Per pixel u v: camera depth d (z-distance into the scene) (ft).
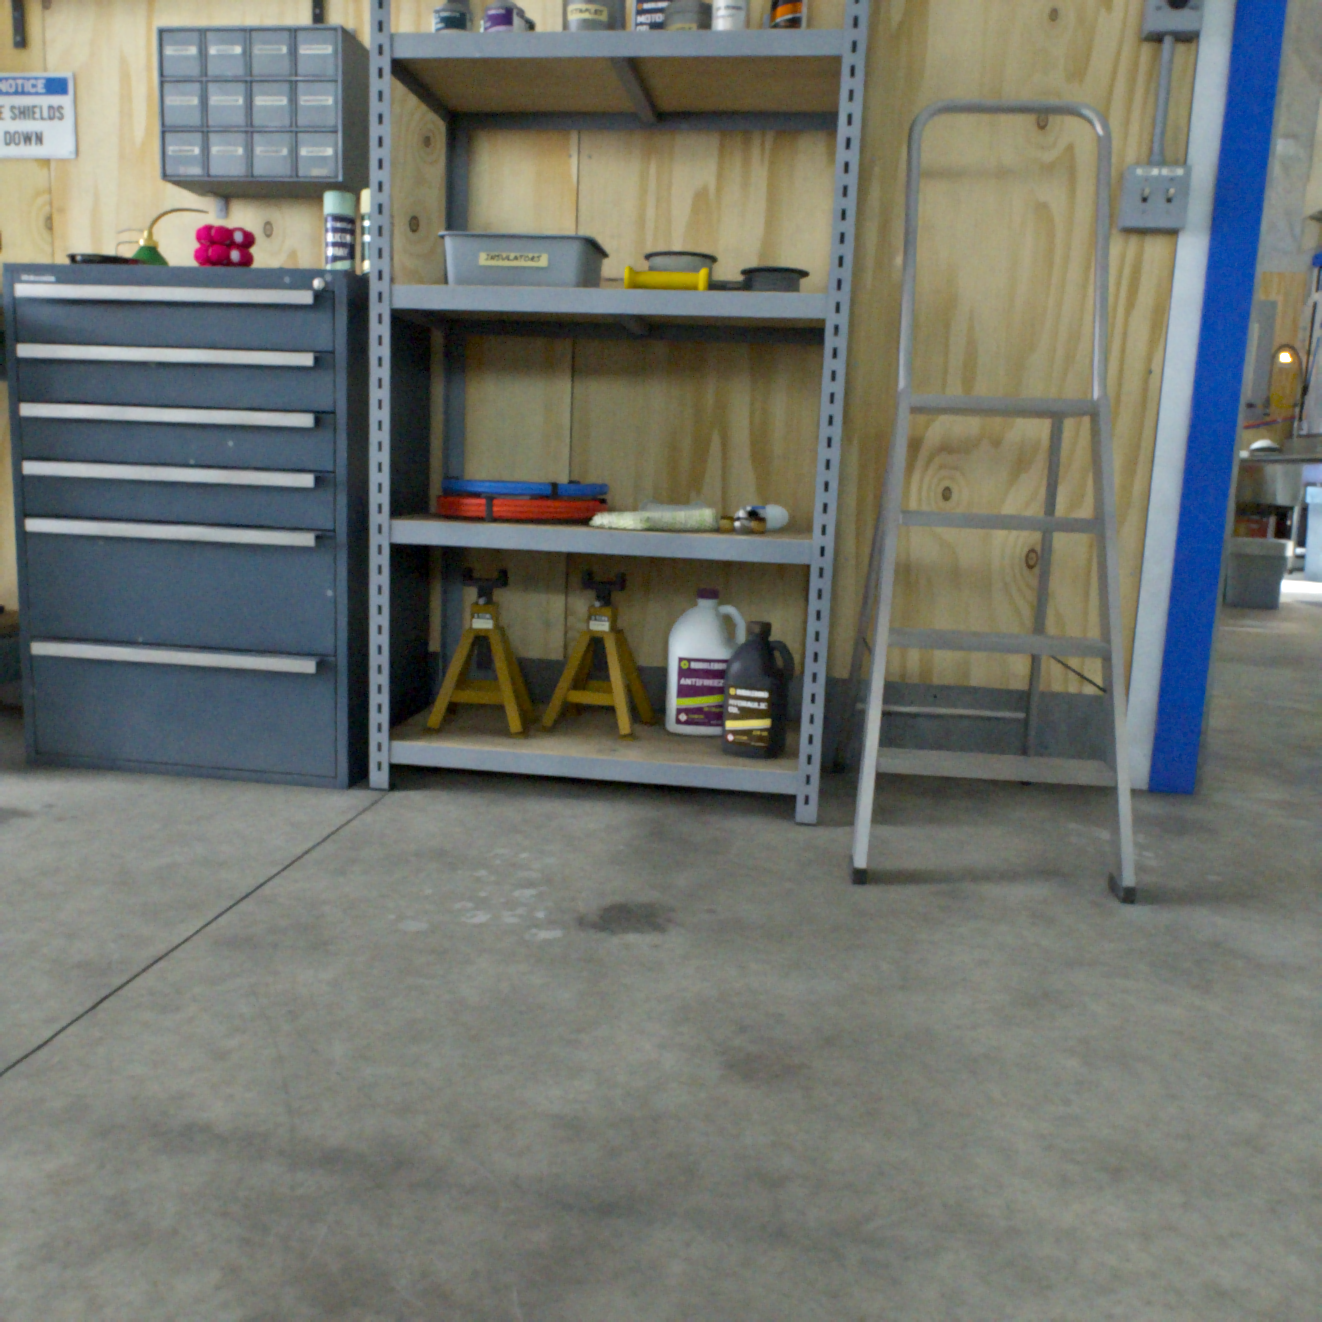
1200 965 5.284
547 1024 4.484
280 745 7.477
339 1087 3.981
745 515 7.121
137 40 8.460
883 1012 4.698
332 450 7.125
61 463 7.272
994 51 7.672
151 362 7.201
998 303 7.909
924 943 5.404
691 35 6.503
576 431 8.450
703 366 8.251
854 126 6.448
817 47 6.420
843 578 8.342
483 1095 3.968
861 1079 4.174
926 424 8.097
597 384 8.376
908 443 8.134
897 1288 3.113
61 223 8.754
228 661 7.317
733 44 6.479
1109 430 6.375
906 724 8.436
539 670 8.762
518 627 8.738
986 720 8.350
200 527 7.221
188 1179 3.450
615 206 8.166
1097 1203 3.514
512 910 5.595
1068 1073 4.276
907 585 8.286
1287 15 7.356
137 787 7.330
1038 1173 3.654
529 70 7.213
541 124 8.098
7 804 6.886
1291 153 34.136
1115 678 6.167
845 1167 3.643
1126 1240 3.348
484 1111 3.872
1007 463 8.061
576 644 7.881
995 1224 3.396
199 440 7.236
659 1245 3.245
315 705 7.400
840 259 6.566
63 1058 4.094
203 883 5.776
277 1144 3.641
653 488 8.435
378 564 7.229
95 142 8.621
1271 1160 3.776
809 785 7.060
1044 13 7.595
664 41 6.528
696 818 7.165
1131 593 8.078
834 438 6.723
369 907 5.559
